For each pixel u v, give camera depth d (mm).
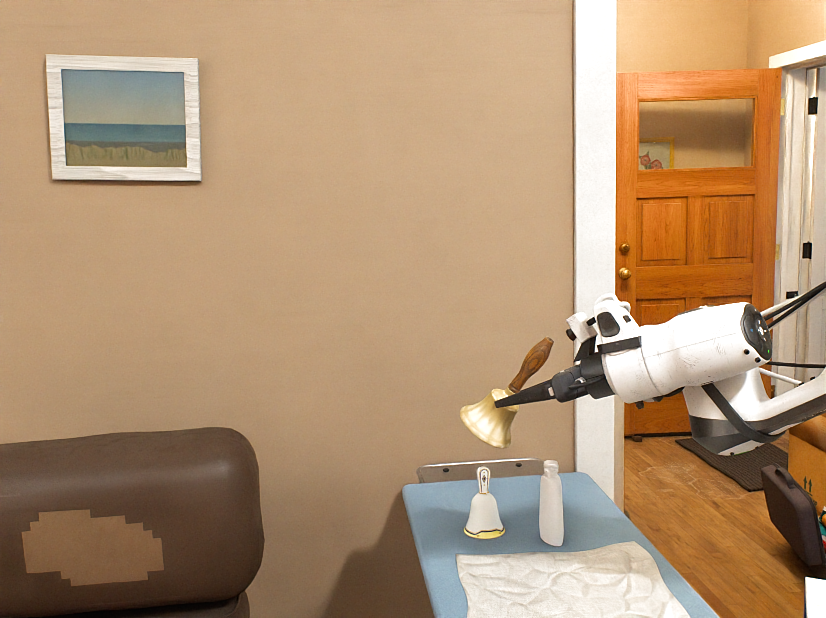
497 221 1795
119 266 1718
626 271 4394
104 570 1370
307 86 1708
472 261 1801
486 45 1737
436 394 1836
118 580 1377
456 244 1792
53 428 1751
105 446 1426
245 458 1448
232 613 1472
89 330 1730
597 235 1806
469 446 1862
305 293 1770
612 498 1901
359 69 1715
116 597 1387
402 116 1739
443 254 1792
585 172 1783
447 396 1839
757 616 2699
